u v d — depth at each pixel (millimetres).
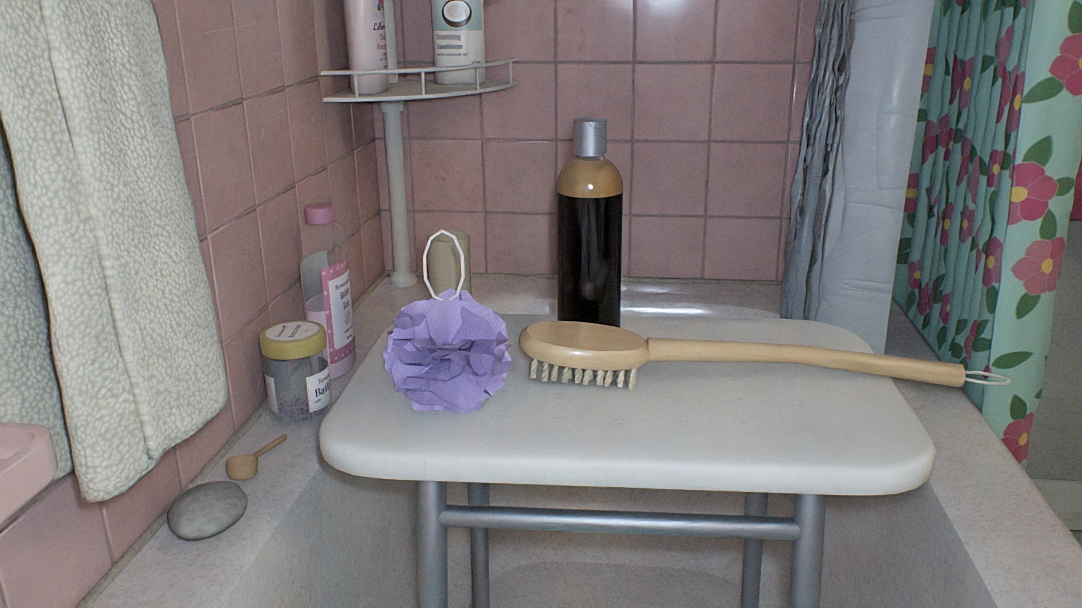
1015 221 898
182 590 684
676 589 1194
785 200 1309
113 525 708
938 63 1148
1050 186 893
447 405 726
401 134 1297
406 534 1107
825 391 774
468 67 1156
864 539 996
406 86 1219
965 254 1064
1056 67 856
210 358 618
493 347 722
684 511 1300
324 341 930
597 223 816
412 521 1130
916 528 844
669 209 1333
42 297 567
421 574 741
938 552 784
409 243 1400
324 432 719
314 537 846
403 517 1102
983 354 1003
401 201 1323
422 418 735
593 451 679
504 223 1371
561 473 673
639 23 1249
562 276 847
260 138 953
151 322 561
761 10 1224
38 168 479
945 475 830
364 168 1306
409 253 1406
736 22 1233
